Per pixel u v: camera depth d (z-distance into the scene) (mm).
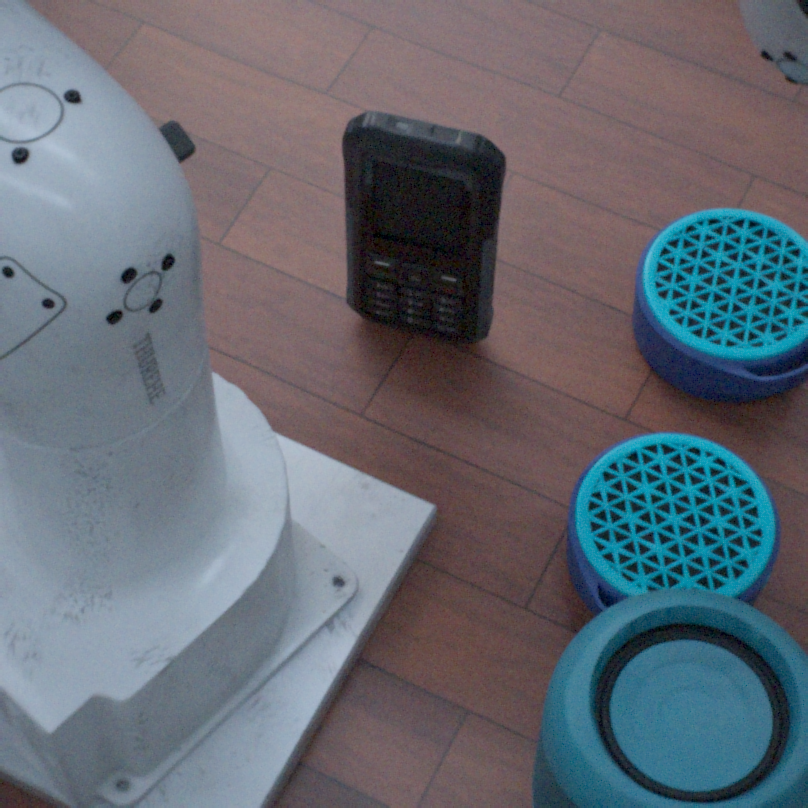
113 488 609
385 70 916
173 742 704
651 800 606
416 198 753
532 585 771
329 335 834
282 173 882
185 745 713
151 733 682
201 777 712
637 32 930
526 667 752
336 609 744
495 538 782
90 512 619
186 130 895
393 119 729
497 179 731
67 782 679
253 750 718
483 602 767
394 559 761
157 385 576
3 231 509
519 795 724
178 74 913
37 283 515
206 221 867
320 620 741
